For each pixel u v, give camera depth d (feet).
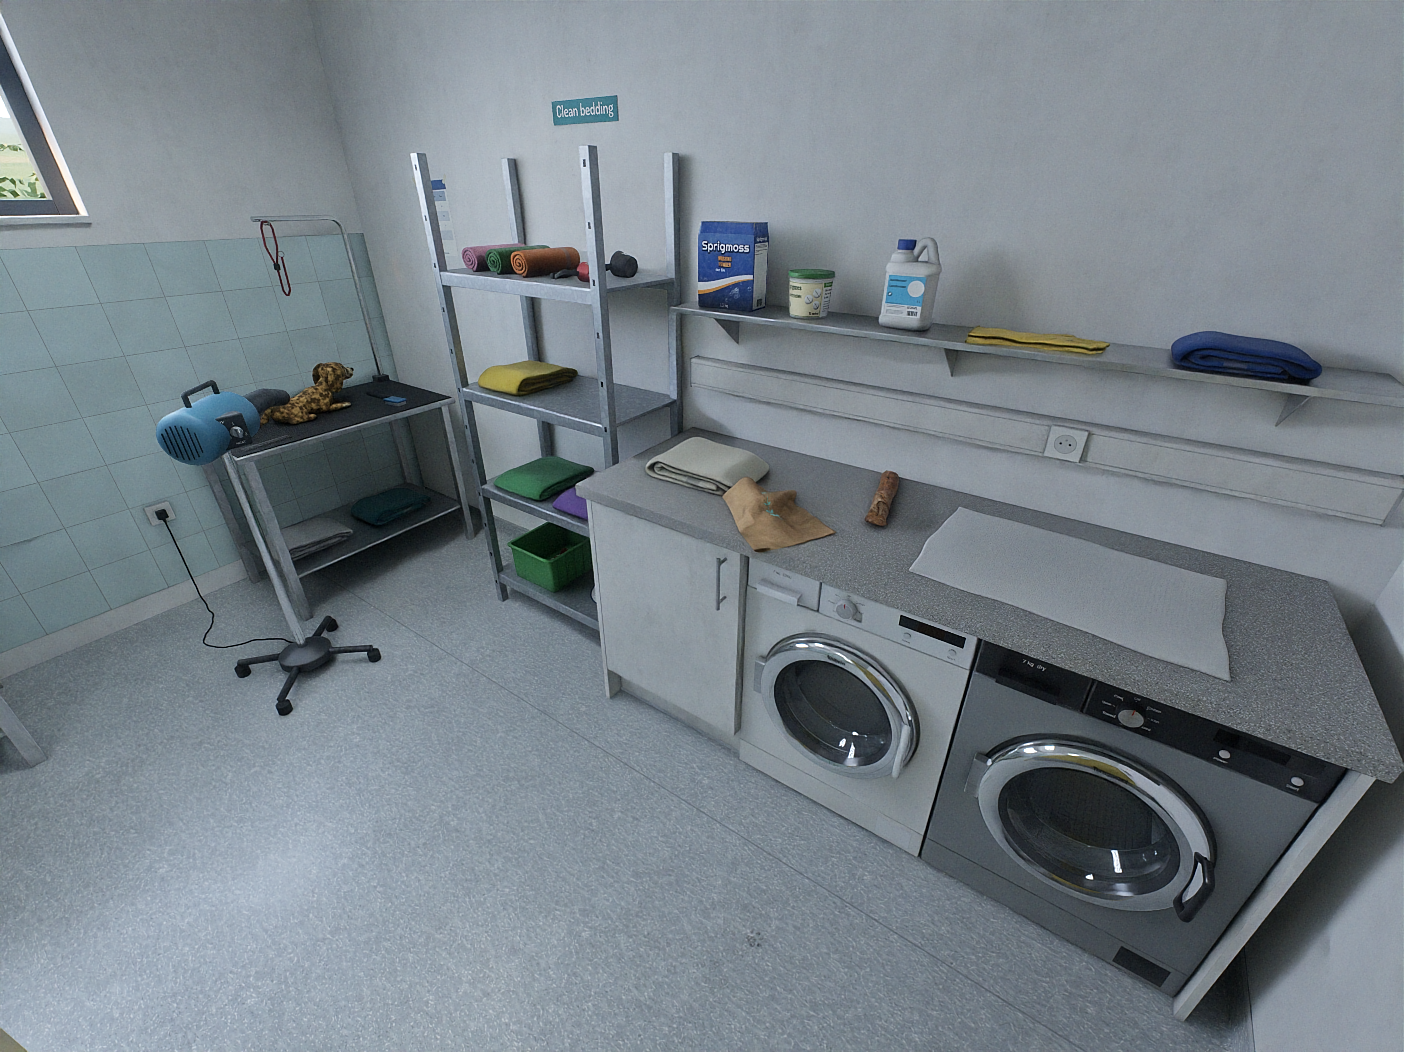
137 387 7.981
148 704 7.302
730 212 6.081
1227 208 4.070
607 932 5.085
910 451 5.996
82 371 7.513
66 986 4.716
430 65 7.562
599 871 5.541
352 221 9.588
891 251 5.370
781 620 5.408
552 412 6.794
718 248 5.721
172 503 8.630
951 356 5.229
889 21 4.721
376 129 8.602
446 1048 4.390
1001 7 4.318
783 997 4.682
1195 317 4.382
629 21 5.898
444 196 8.345
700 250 5.827
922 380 5.658
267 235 8.718
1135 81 4.081
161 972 4.805
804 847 5.757
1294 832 3.681
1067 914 4.900
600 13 6.034
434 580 9.665
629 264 6.649
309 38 8.506
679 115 5.985
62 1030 4.470
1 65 6.604
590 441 8.628
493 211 7.934
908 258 4.884
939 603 4.252
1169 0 3.851
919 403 5.603
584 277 6.103
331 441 10.216
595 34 6.152
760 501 5.250
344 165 9.286
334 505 10.549
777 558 4.851
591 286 5.732
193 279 8.157
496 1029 4.492
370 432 10.729
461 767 6.532
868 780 5.579
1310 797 3.544
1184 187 4.148
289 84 8.459
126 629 8.542
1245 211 4.028
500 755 6.674
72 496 7.744
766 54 5.316
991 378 5.314
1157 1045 4.432
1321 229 3.867
